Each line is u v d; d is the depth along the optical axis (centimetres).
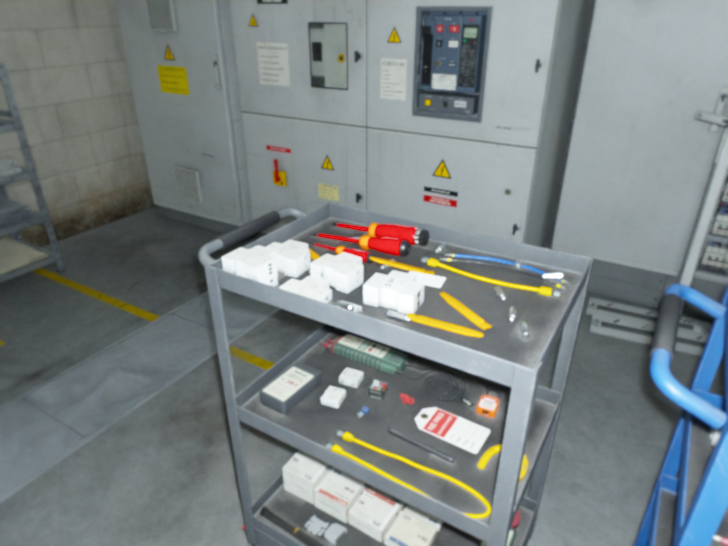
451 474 97.1
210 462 169.6
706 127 211.8
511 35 198.8
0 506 155.0
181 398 197.2
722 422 61.9
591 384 203.5
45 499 157.1
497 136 216.7
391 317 84.6
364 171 258.0
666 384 64.2
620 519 150.3
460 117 221.2
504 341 79.4
